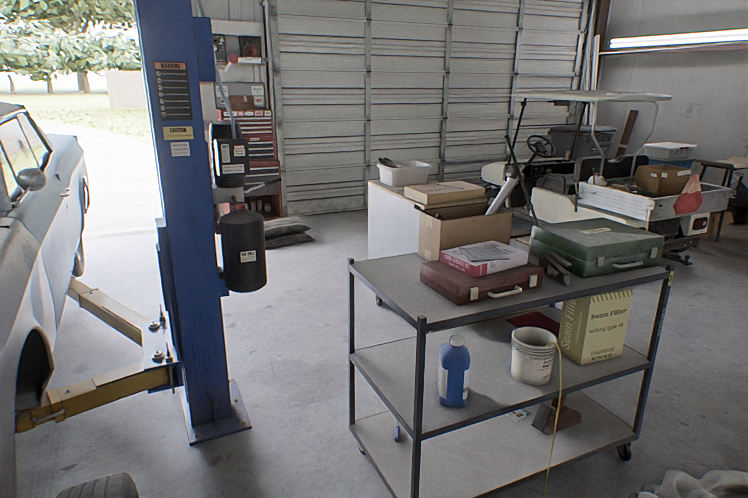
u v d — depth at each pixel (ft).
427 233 7.478
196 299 8.235
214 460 8.230
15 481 4.267
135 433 8.830
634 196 15.138
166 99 7.192
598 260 6.914
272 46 19.735
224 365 8.798
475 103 24.659
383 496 7.567
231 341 11.860
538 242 7.728
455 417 6.450
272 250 18.003
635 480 7.958
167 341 8.585
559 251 7.327
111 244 18.405
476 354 7.914
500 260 6.398
